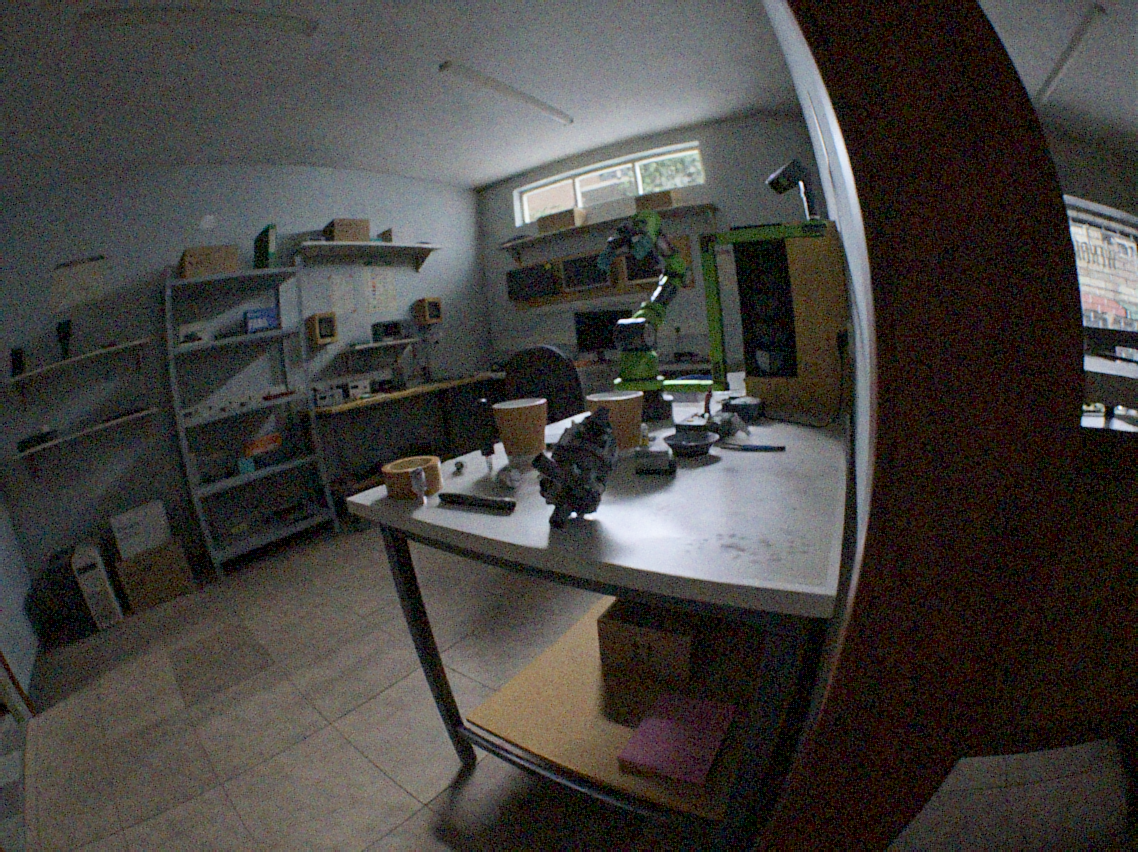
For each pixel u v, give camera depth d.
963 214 0.131
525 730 0.850
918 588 0.189
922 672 0.190
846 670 0.223
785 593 0.349
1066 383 0.114
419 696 1.197
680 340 3.318
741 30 1.394
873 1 0.101
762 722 0.430
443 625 1.600
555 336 3.893
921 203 0.145
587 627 1.235
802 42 0.161
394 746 0.976
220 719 0.933
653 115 2.579
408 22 1.233
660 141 2.912
